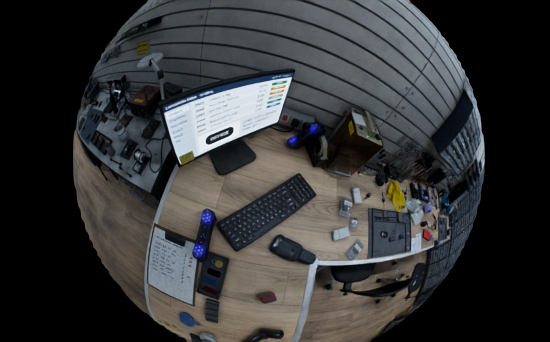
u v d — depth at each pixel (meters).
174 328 0.190
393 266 1.429
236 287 0.478
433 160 0.905
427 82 0.503
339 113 0.834
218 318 0.360
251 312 0.421
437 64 0.377
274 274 0.548
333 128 0.927
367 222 0.781
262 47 0.607
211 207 0.634
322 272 1.297
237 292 0.466
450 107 0.520
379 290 0.560
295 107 0.856
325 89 0.737
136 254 0.856
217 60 0.671
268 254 0.592
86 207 0.637
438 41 0.239
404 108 0.686
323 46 0.562
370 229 0.758
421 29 0.271
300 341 0.729
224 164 0.739
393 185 0.986
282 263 0.583
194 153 0.587
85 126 0.452
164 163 0.631
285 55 0.629
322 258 0.628
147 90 0.672
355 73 0.630
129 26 0.294
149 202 0.866
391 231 0.781
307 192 0.767
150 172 0.579
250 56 0.649
